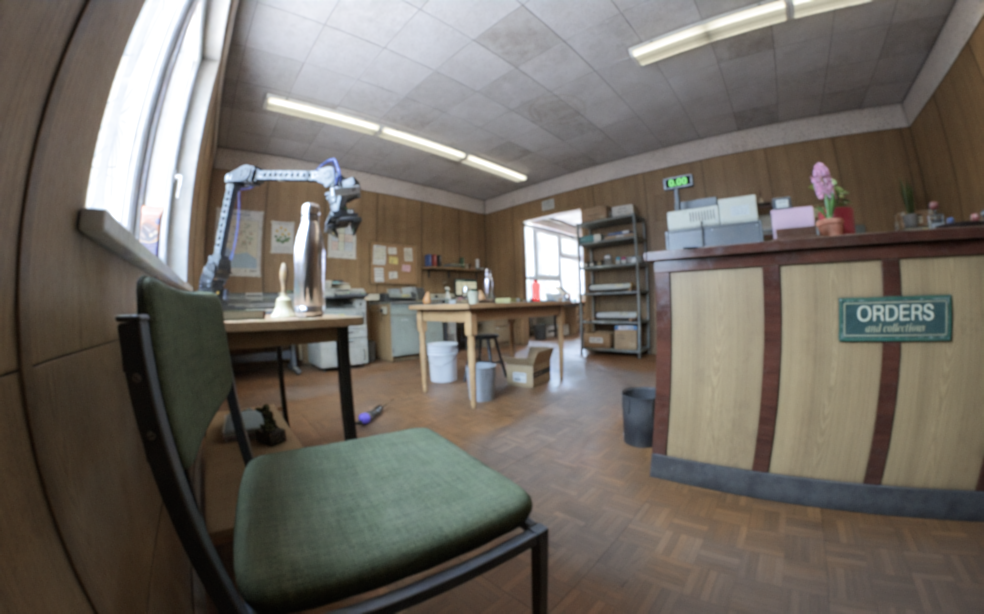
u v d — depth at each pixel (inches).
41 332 6.59
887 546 18.37
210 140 86.50
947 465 18.09
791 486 32.45
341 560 12.01
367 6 66.72
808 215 33.32
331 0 62.17
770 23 59.83
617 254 178.97
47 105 5.18
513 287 234.40
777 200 43.81
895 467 23.10
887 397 24.91
